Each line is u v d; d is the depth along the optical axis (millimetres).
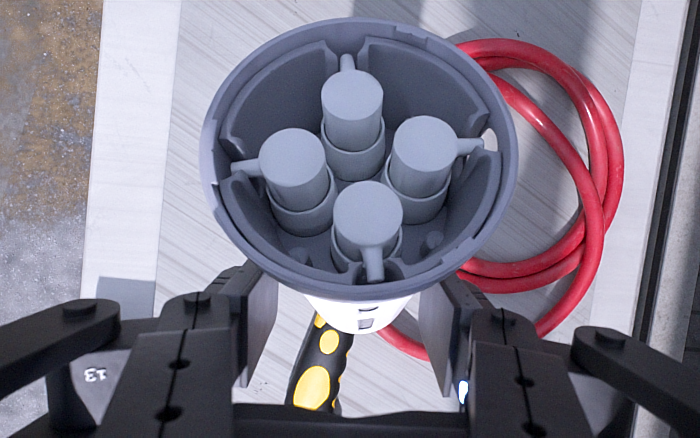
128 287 327
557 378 50
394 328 335
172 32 316
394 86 115
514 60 339
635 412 423
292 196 96
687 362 423
